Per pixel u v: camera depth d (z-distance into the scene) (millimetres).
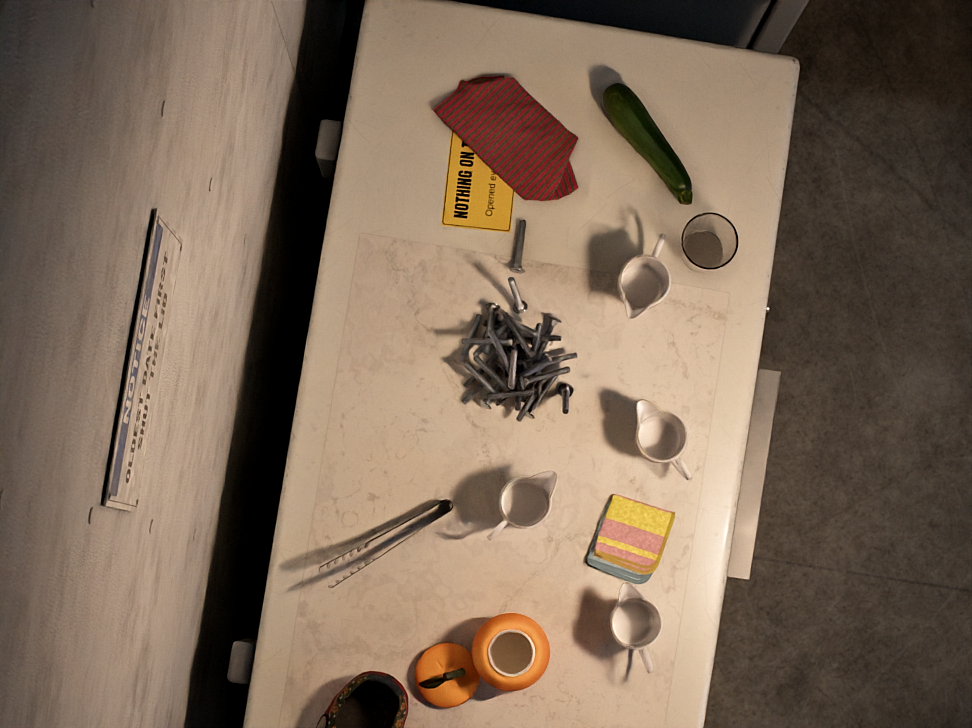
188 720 3096
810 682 3827
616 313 3022
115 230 1936
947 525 3857
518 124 3039
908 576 3848
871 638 3836
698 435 3005
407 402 3008
